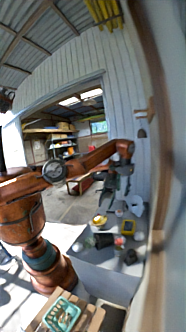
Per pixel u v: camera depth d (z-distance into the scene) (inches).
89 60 32.04
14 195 14.00
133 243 19.21
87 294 26.68
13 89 52.25
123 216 28.63
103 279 17.07
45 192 132.40
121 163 21.25
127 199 31.06
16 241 18.62
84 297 25.49
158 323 3.42
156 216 15.27
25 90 50.96
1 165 20.76
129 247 18.45
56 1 13.21
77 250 18.40
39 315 12.20
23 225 19.21
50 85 42.79
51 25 21.56
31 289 26.83
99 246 17.50
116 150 21.43
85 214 82.09
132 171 21.37
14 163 71.75
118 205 33.58
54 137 160.19
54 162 16.60
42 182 15.50
